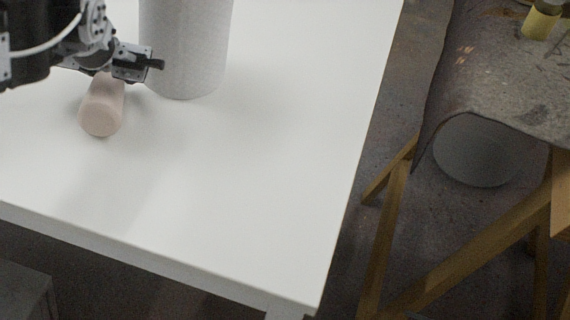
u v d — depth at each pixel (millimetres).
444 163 1834
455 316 1524
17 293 1012
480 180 1794
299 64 976
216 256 754
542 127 850
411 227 1689
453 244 1656
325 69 969
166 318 1517
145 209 798
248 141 873
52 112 906
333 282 1582
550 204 867
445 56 1072
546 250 1408
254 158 853
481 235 998
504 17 995
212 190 818
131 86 942
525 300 1553
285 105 918
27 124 891
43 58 682
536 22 943
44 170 837
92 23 711
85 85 943
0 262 1048
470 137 1900
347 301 1548
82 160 849
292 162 849
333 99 927
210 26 841
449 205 1737
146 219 788
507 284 1581
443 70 1040
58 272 1595
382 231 1453
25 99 923
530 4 1010
